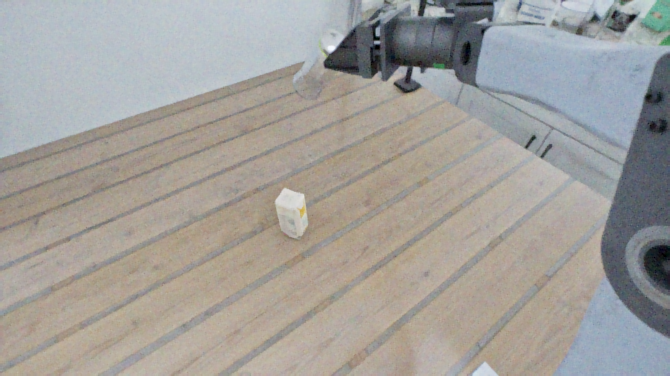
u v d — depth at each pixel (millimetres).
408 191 666
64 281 523
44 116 714
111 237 580
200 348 459
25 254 555
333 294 515
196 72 854
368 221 613
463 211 633
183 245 572
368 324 485
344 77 972
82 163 707
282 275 536
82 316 486
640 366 160
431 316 494
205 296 510
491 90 276
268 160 722
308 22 960
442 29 369
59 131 750
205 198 645
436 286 527
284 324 483
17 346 457
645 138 140
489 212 632
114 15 676
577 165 1052
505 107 1158
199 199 643
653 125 135
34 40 626
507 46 246
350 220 614
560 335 478
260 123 813
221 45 849
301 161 722
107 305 498
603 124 169
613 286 160
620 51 162
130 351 455
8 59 621
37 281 522
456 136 790
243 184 672
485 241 587
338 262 554
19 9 588
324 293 516
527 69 225
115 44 708
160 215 615
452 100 1338
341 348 462
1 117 670
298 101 882
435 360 453
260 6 845
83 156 722
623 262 154
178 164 709
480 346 466
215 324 481
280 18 899
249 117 829
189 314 491
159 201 638
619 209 154
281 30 924
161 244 572
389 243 581
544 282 535
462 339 472
